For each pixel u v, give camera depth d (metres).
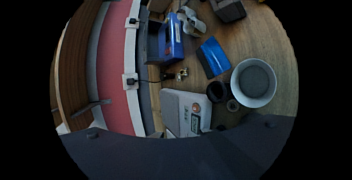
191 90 0.268
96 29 0.248
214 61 0.176
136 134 0.402
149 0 0.260
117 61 0.362
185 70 0.263
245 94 0.120
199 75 0.230
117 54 0.356
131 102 0.385
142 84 0.455
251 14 0.066
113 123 0.362
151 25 0.292
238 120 0.135
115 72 0.363
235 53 0.129
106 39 0.302
